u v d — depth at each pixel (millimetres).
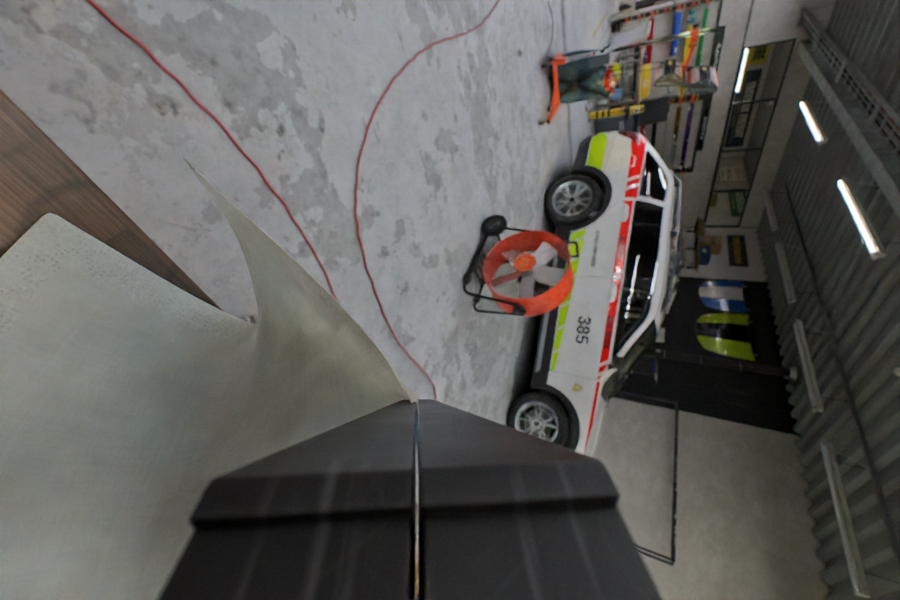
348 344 155
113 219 207
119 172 925
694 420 6698
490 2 2677
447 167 2362
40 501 173
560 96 4296
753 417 6463
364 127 1669
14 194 174
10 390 173
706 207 9829
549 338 4023
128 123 931
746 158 11674
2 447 169
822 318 5660
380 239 1845
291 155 1352
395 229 1945
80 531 177
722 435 6395
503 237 3386
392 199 1898
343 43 1515
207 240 1124
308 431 157
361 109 1642
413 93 1968
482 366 3237
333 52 1475
